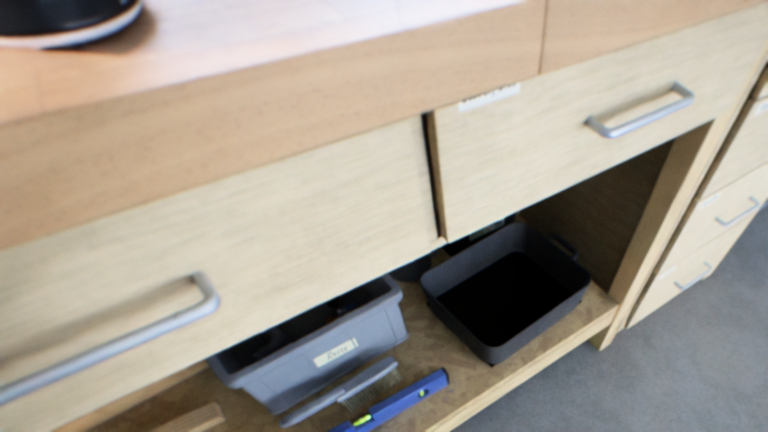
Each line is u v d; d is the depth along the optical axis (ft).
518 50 0.880
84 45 0.597
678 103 1.447
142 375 1.017
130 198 0.643
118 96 0.556
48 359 0.852
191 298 0.951
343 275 1.190
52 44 0.568
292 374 2.505
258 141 0.697
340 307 3.126
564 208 3.548
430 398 2.866
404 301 3.235
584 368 3.983
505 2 0.798
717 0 1.159
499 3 0.794
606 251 3.440
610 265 3.499
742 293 4.658
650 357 4.119
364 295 3.200
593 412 3.769
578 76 1.196
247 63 0.619
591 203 3.263
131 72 0.581
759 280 4.782
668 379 4.017
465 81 0.855
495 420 3.638
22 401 0.881
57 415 0.954
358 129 0.789
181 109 0.603
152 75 0.582
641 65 1.332
